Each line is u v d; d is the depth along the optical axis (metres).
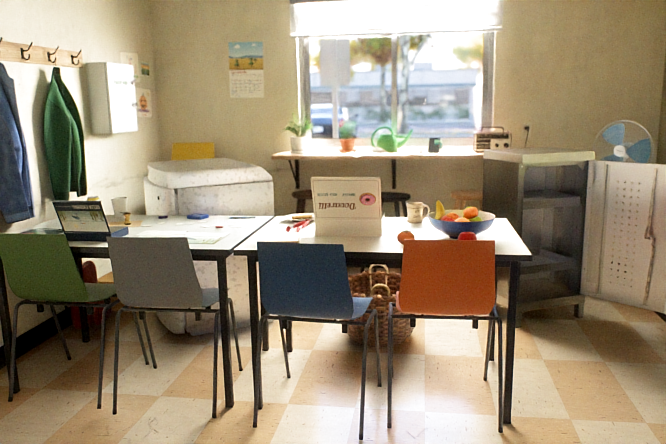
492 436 2.393
